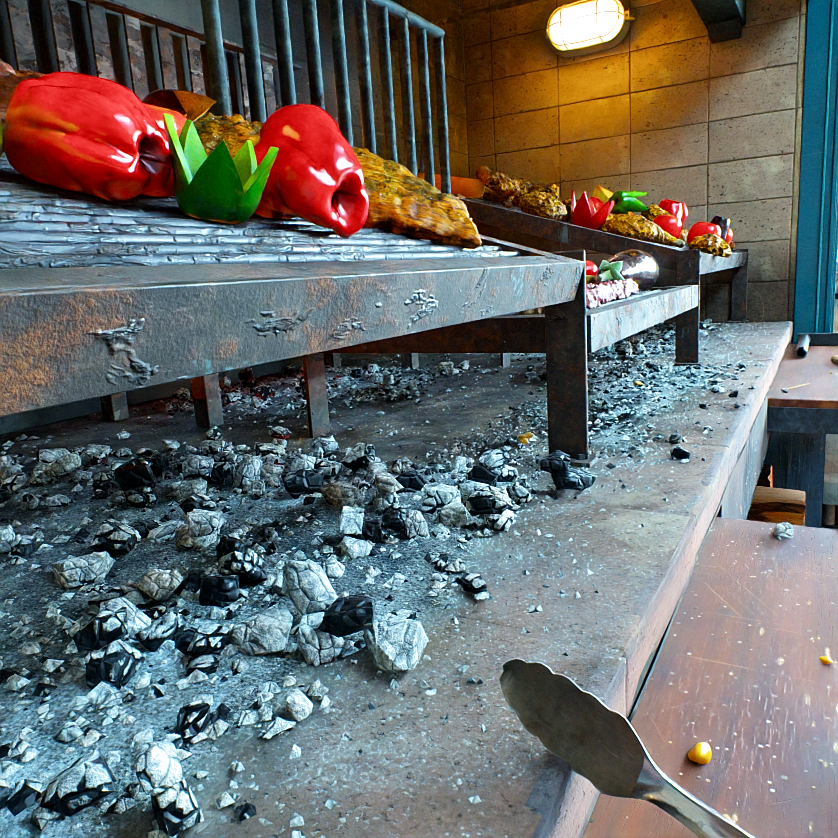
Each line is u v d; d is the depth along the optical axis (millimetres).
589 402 1090
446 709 352
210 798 302
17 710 364
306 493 691
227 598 465
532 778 301
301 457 717
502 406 1109
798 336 2036
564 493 674
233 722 343
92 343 243
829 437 2535
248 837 279
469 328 815
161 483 759
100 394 254
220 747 325
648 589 465
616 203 1724
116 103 423
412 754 320
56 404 240
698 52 2146
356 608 382
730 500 851
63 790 284
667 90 2206
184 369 285
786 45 2036
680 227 1632
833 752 389
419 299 437
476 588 460
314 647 389
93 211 406
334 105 1865
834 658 478
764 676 462
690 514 599
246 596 476
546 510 630
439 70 1460
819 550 650
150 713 353
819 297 2118
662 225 1625
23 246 290
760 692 446
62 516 679
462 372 1487
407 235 633
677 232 1630
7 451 1015
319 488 696
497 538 571
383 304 402
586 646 403
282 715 348
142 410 1290
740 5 1946
